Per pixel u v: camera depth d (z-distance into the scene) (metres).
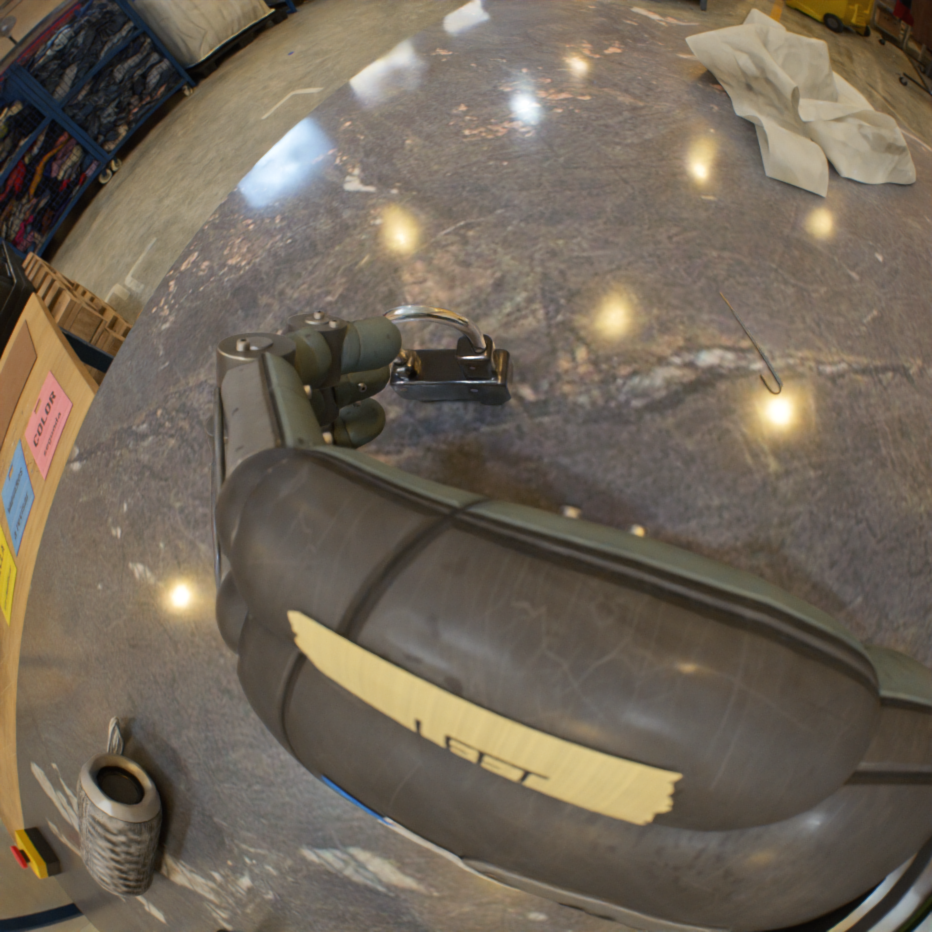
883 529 0.166
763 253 0.213
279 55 2.094
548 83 0.284
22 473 0.404
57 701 0.259
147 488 0.270
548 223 0.246
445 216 0.263
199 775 0.214
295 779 0.203
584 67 0.283
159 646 0.241
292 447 0.056
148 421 0.285
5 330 0.598
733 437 0.197
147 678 0.238
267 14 2.337
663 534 0.196
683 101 0.253
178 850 0.203
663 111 0.254
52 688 0.264
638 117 0.256
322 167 0.307
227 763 0.213
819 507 0.179
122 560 0.264
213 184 1.672
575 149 0.257
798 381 0.194
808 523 0.179
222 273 0.301
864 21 0.931
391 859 0.181
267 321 0.275
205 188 1.683
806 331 0.198
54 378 0.422
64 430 0.387
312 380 0.095
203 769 0.215
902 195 0.194
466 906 0.165
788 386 0.195
